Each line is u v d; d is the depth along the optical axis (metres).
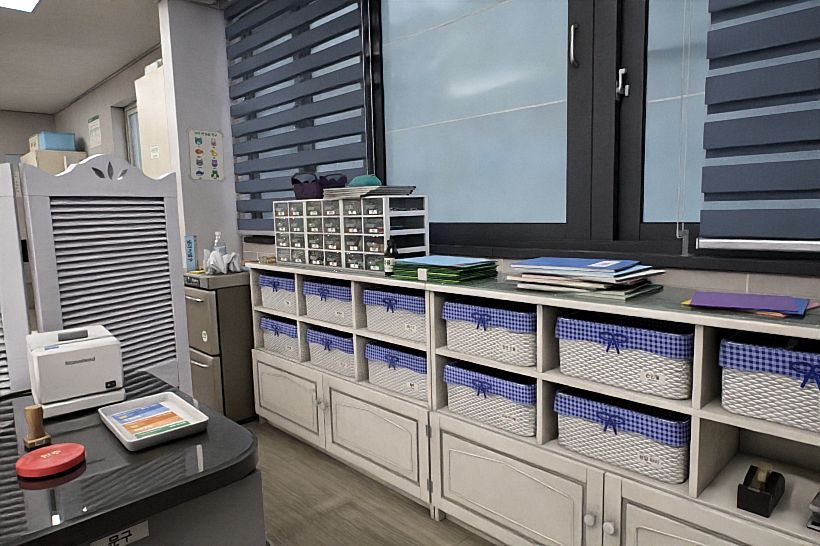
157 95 3.371
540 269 1.499
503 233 2.078
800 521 1.142
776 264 1.382
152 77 3.399
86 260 1.303
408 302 1.899
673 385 1.272
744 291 1.457
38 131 6.743
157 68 3.326
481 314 1.645
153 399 1.032
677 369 1.262
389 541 1.772
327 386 2.256
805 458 1.365
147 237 1.452
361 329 2.113
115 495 0.716
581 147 1.811
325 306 2.267
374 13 2.471
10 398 1.113
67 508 0.687
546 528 1.526
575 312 1.543
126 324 1.396
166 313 1.514
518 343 1.569
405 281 1.840
